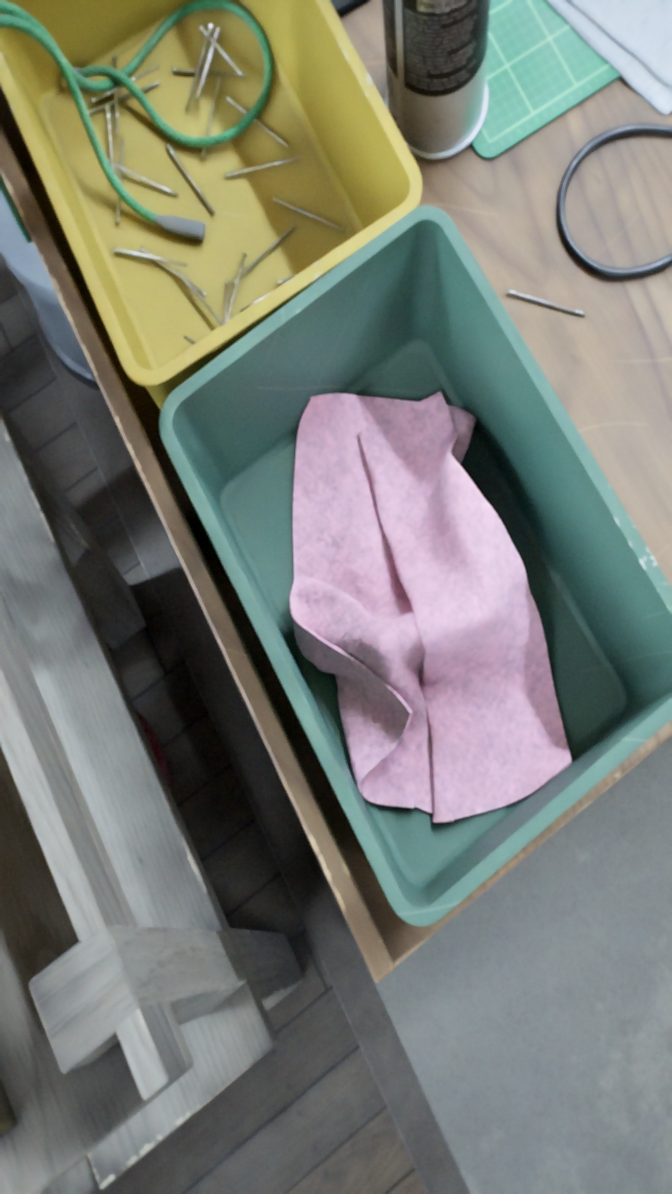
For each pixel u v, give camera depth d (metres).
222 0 0.987
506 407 0.816
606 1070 1.583
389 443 0.884
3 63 0.830
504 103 0.963
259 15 0.978
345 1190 1.560
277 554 0.873
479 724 0.830
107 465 1.828
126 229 0.946
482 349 0.811
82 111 0.911
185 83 0.978
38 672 0.946
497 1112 1.576
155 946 0.580
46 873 0.550
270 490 0.886
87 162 0.963
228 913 1.654
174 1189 1.568
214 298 0.928
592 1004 1.605
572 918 1.634
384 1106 1.583
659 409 0.895
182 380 0.796
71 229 0.794
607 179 0.946
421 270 0.835
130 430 0.843
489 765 0.825
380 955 0.747
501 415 0.831
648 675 0.786
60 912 0.546
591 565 0.796
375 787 0.824
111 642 1.720
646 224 0.935
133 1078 0.526
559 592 0.858
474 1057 1.594
